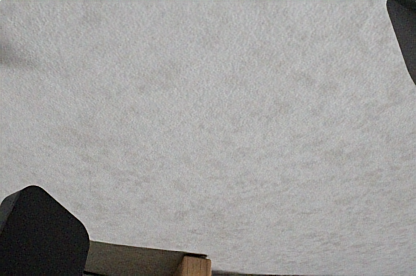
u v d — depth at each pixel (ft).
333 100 0.390
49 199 0.244
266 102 0.396
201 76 0.370
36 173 0.513
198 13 0.317
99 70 0.368
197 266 0.684
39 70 0.370
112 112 0.413
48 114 0.418
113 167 0.493
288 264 0.747
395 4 0.177
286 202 0.551
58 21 0.327
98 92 0.390
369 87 0.375
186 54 0.350
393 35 0.328
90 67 0.365
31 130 0.441
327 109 0.401
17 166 0.503
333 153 0.459
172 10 0.315
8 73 0.374
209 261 0.698
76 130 0.438
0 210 0.219
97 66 0.364
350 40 0.334
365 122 0.415
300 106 0.399
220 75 0.369
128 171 0.500
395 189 0.523
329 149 0.453
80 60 0.359
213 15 0.318
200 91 0.386
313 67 0.358
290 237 0.643
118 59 0.357
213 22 0.323
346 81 0.370
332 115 0.408
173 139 0.447
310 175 0.496
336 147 0.450
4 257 0.187
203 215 0.587
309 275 0.807
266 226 0.611
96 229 0.642
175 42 0.340
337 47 0.340
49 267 0.211
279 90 0.382
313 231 0.624
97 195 0.550
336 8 0.310
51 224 0.234
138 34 0.335
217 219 0.596
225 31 0.330
